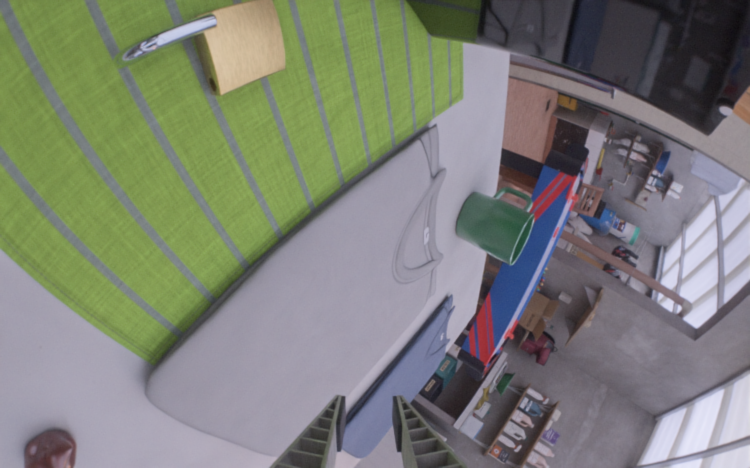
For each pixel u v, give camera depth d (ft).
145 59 0.292
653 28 0.283
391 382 1.698
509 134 8.369
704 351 5.966
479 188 1.515
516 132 8.771
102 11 0.202
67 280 0.338
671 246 12.514
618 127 11.039
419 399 9.702
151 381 0.504
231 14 0.315
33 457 0.306
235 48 0.349
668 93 0.390
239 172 0.527
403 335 1.642
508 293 4.853
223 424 0.753
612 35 0.360
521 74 4.145
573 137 11.325
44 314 0.318
